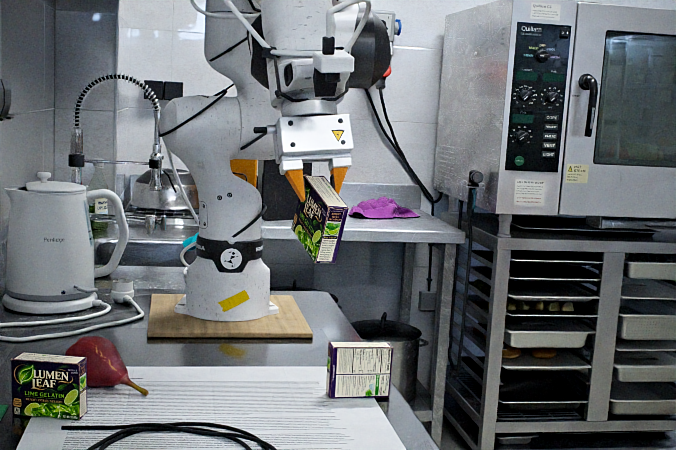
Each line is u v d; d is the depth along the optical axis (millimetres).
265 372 1268
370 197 3542
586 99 2827
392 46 3457
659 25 2831
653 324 3314
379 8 3452
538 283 3254
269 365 1305
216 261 1498
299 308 1667
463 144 3173
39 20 2375
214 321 1500
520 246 2905
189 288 1531
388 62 1122
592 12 2785
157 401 1125
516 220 3338
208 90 3386
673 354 3225
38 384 1041
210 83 3384
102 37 2690
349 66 885
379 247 3606
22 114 2164
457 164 3236
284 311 1597
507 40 2770
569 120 2828
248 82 1474
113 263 1616
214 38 1462
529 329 2997
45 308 1515
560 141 2832
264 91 1478
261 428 1054
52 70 2636
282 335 1453
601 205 2894
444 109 3416
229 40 1453
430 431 3137
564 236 3005
